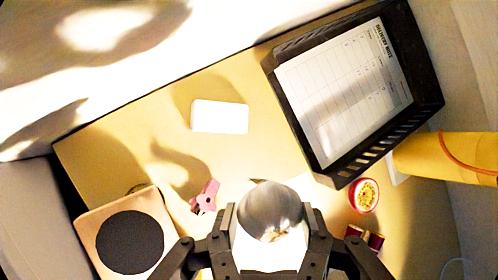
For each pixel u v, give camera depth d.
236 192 0.408
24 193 0.272
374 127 0.497
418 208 0.552
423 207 0.558
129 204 0.215
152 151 0.366
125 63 0.207
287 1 0.268
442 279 0.599
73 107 0.240
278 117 0.432
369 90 0.492
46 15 0.095
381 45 0.505
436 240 0.580
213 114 0.373
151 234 0.220
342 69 0.470
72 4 0.099
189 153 0.383
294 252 0.442
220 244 0.145
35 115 0.197
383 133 0.505
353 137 0.479
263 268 0.422
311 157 0.449
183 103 0.380
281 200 0.167
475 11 0.327
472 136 0.363
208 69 0.392
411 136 0.480
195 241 0.155
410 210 0.543
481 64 0.361
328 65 0.460
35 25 0.096
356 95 0.481
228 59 0.403
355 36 0.482
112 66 0.197
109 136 0.346
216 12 0.202
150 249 0.220
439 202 0.580
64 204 0.357
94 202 0.339
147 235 0.219
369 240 0.488
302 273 0.114
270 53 0.364
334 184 0.394
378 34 0.502
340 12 0.476
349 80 0.476
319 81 0.453
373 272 0.116
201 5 0.174
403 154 0.479
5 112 0.154
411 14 0.460
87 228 0.203
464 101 0.460
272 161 0.429
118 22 0.137
